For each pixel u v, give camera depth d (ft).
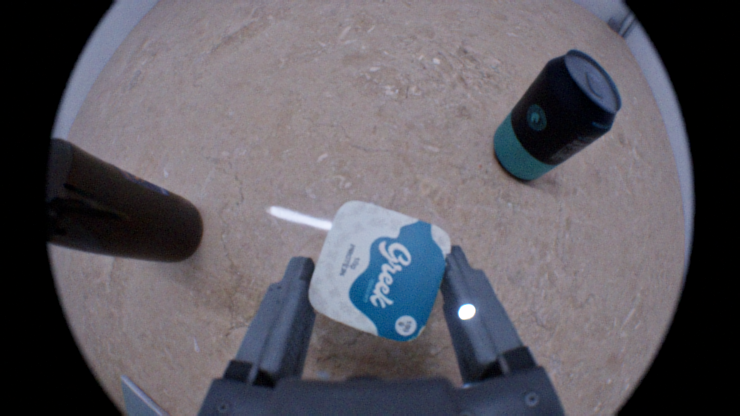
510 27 0.767
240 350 0.223
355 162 0.612
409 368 0.476
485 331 0.227
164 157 0.653
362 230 0.395
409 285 0.368
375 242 0.389
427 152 0.612
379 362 0.483
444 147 0.615
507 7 0.818
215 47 0.794
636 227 0.522
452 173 0.595
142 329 0.498
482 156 0.605
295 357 0.284
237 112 0.677
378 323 0.357
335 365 0.484
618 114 0.647
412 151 0.614
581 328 0.462
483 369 0.202
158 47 0.880
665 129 0.636
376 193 0.588
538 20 0.799
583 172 0.583
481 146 0.613
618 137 0.617
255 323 0.263
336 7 0.812
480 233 0.552
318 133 0.639
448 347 0.485
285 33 0.776
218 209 0.594
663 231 0.502
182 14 0.971
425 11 0.787
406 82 0.677
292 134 0.642
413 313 0.357
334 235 0.397
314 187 0.598
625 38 0.836
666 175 0.564
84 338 0.455
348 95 0.670
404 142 0.622
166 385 0.448
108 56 1.000
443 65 0.695
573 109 0.300
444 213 0.569
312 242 0.563
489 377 0.201
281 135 0.643
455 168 0.598
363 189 0.592
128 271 0.550
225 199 0.600
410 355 0.485
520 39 0.745
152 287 0.537
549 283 0.507
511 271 0.524
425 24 0.760
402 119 0.641
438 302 0.515
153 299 0.526
